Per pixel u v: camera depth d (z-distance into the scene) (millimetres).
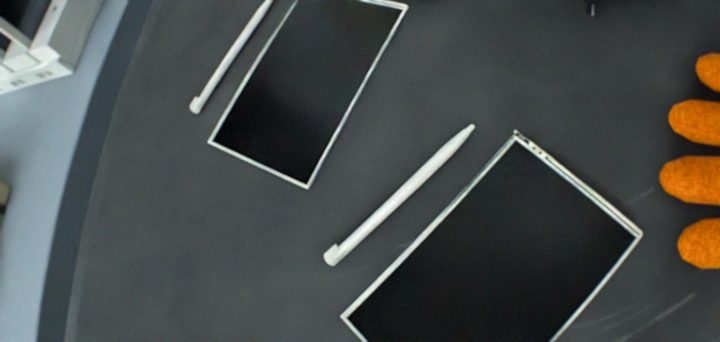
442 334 186
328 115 240
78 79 469
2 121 511
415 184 210
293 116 247
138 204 264
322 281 212
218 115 267
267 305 216
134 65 318
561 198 190
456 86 226
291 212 230
